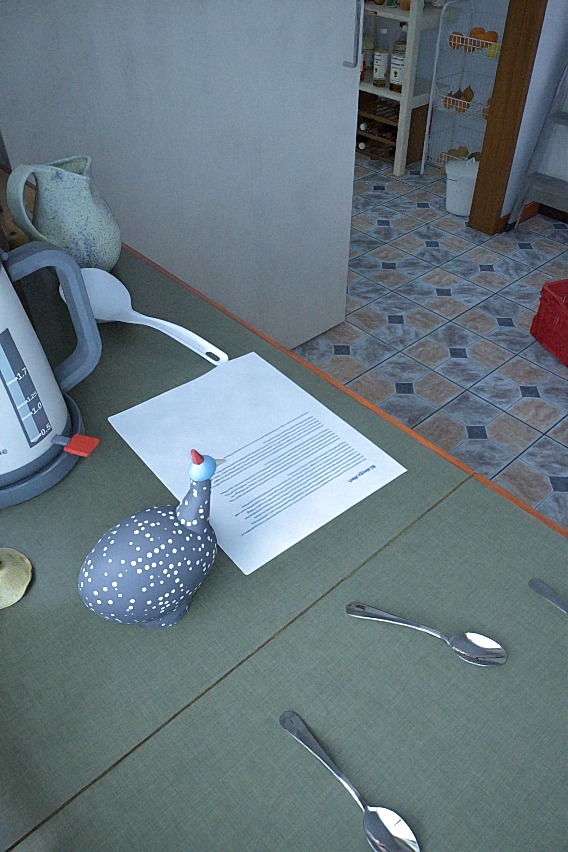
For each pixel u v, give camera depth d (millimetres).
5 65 1288
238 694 526
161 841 449
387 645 557
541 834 450
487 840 448
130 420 771
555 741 496
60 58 1350
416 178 3565
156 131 1582
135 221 1670
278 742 498
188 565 533
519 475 1926
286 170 1928
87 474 708
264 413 779
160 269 1037
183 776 481
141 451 733
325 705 519
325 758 480
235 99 1687
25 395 635
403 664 544
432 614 579
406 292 2689
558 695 523
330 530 649
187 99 1595
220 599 592
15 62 1297
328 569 615
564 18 2575
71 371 733
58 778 480
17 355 616
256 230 1969
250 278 2055
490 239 3030
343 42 1829
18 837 451
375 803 466
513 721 508
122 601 514
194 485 528
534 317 2397
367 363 2335
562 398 2184
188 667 544
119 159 1554
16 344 614
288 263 2139
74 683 534
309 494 683
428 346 2408
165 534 527
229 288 2016
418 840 448
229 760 489
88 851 445
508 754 490
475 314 2564
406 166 3693
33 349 642
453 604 586
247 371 839
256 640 561
